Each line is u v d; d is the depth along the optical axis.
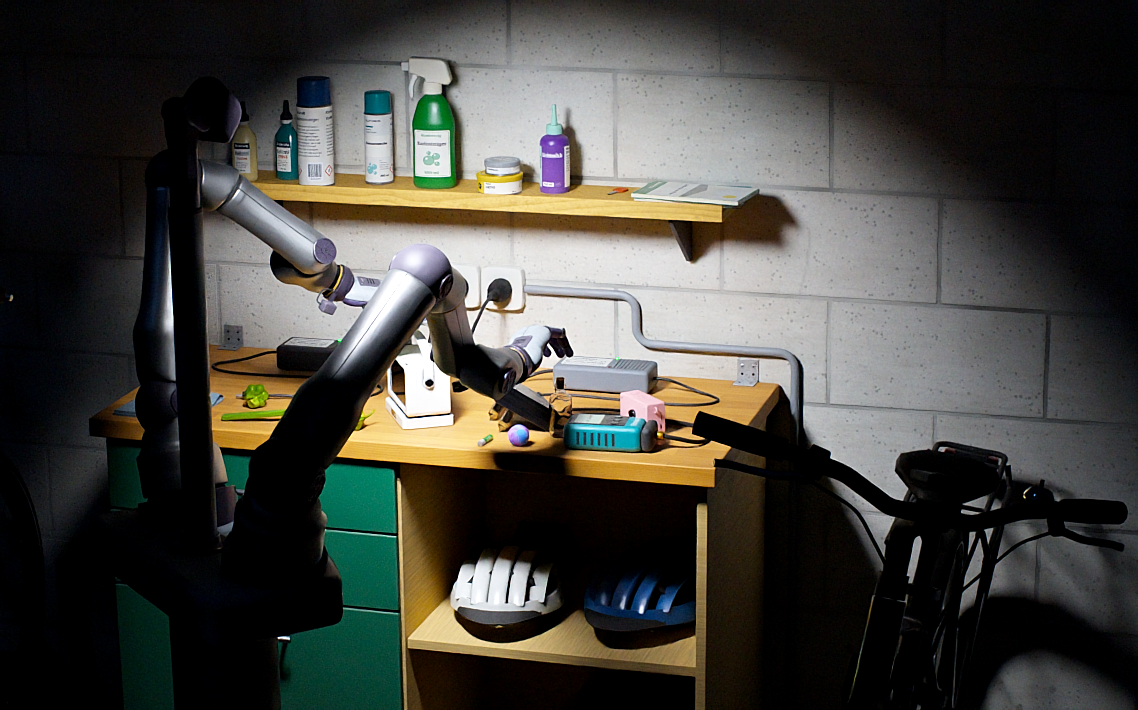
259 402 4.685
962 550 4.546
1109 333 4.591
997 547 4.522
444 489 4.761
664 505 4.897
